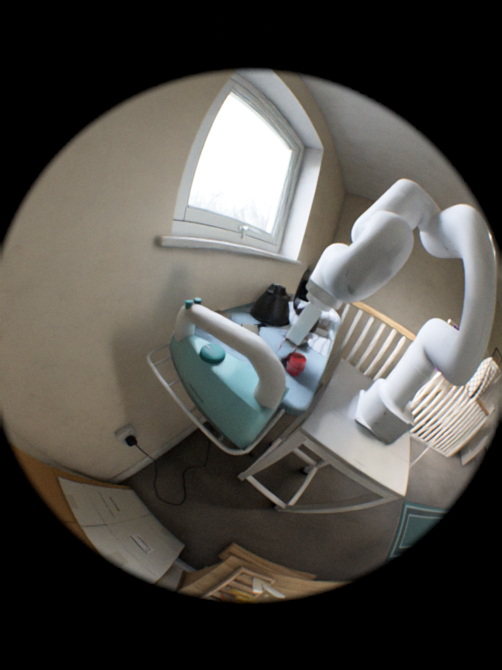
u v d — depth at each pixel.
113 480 0.358
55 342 0.147
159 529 0.243
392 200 0.103
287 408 0.253
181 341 0.254
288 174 0.633
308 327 0.277
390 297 1.459
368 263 0.141
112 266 0.218
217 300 0.556
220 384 0.191
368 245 0.131
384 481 0.128
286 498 0.585
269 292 0.479
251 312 0.525
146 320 0.354
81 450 0.218
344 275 0.164
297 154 0.540
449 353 0.091
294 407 0.247
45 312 0.111
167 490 0.498
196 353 0.227
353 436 0.229
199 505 0.478
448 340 0.100
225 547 0.267
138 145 0.083
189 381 0.224
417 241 0.922
